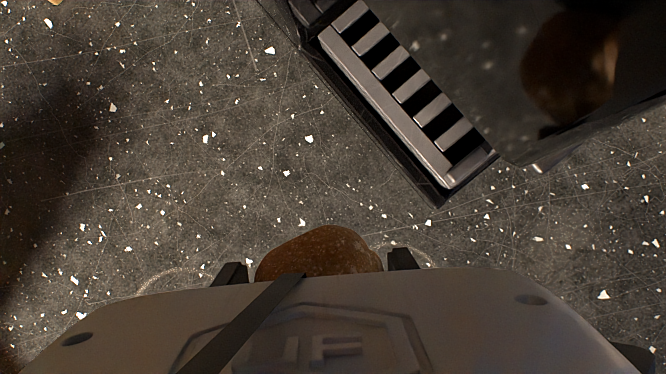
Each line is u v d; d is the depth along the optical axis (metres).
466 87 0.096
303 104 0.317
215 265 0.316
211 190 0.319
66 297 0.324
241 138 0.319
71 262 0.325
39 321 0.325
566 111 0.069
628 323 0.291
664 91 0.051
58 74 0.334
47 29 0.336
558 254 0.297
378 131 0.281
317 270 0.175
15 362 0.324
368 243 0.308
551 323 0.093
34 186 0.330
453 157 0.291
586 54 0.056
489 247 0.301
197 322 0.103
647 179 0.295
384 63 0.278
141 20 0.330
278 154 0.316
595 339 0.088
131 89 0.328
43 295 0.325
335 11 0.283
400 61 0.277
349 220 0.310
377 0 0.104
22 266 0.328
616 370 0.078
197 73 0.325
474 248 0.301
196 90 0.324
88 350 0.098
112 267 0.322
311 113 0.316
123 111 0.328
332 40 0.282
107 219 0.324
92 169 0.327
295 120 0.317
